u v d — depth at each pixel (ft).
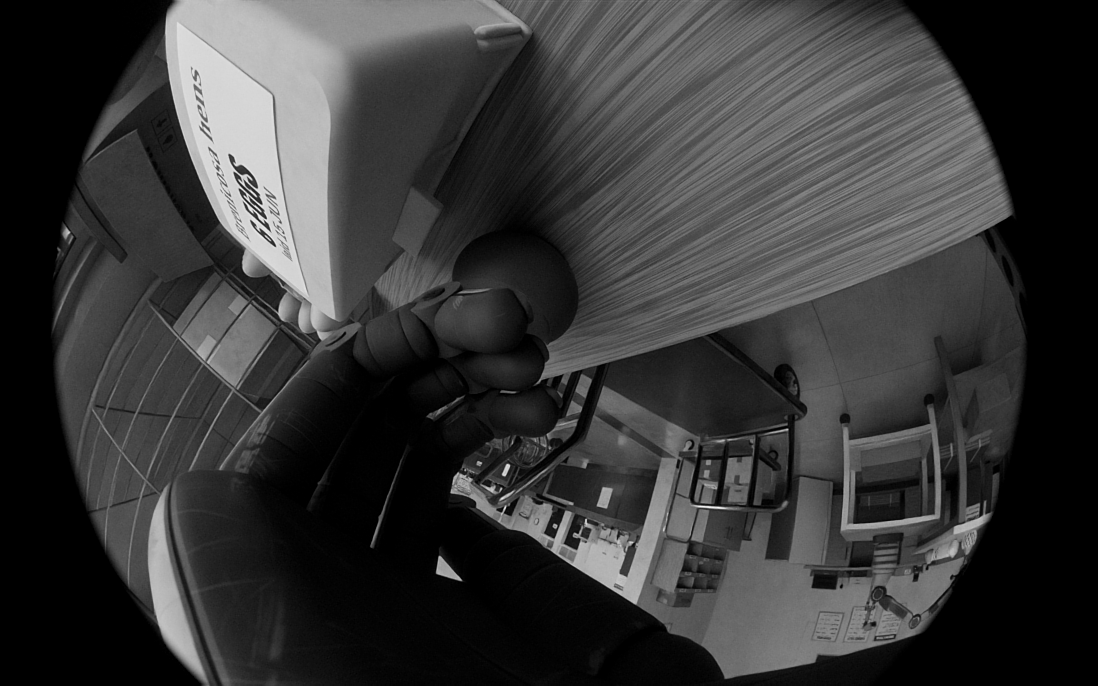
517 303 0.192
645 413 7.199
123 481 0.889
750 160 0.232
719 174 0.260
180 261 0.673
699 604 8.194
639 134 0.263
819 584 5.598
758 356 3.970
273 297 3.222
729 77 0.182
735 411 3.699
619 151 0.287
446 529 0.235
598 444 11.292
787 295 0.329
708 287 0.383
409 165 0.248
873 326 2.530
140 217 0.393
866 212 0.197
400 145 0.197
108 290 0.655
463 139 0.341
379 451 0.200
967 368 1.695
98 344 0.622
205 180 0.239
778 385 2.972
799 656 4.381
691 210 0.307
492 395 0.270
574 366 0.733
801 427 4.935
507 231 0.377
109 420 0.769
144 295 0.966
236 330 1.535
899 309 2.143
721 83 0.190
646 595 7.052
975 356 1.490
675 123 0.239
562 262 0.378
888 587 3.483
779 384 2.988
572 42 0.209
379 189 0.227
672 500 6.744
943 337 1.851
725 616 7.983
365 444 0.195
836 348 3.106
